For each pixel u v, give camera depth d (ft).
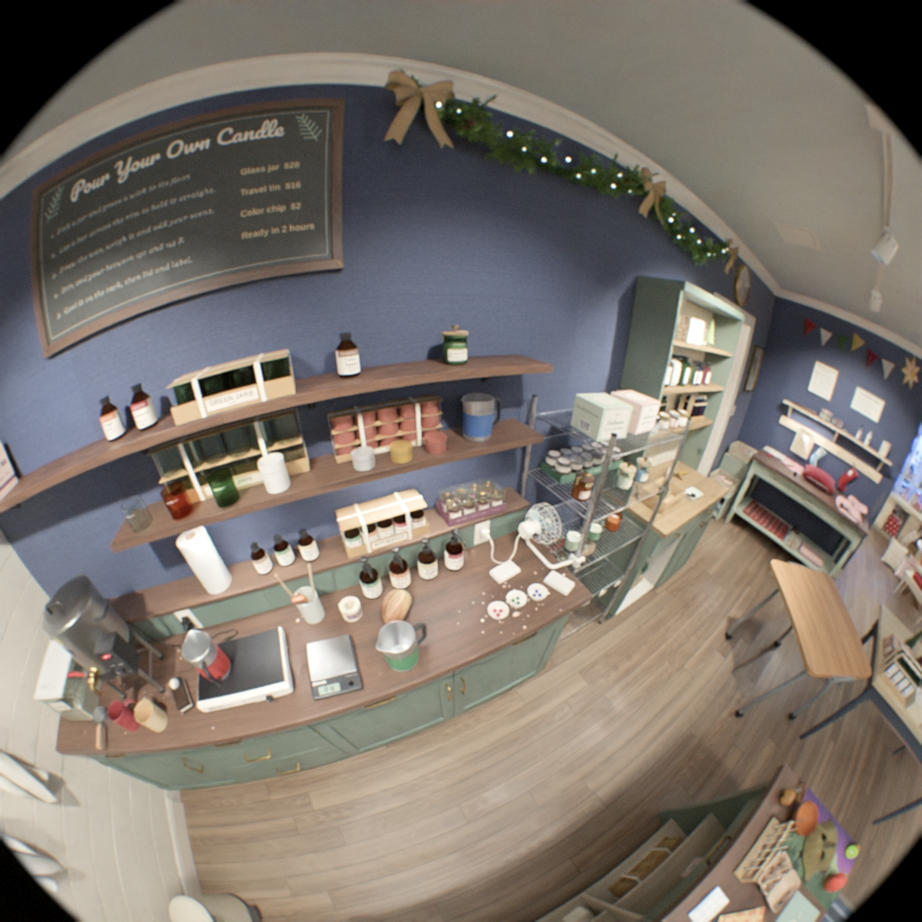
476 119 1.723
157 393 2.096
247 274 1.970
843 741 2.461
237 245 1.793
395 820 3.348
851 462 5.654
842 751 2.288
